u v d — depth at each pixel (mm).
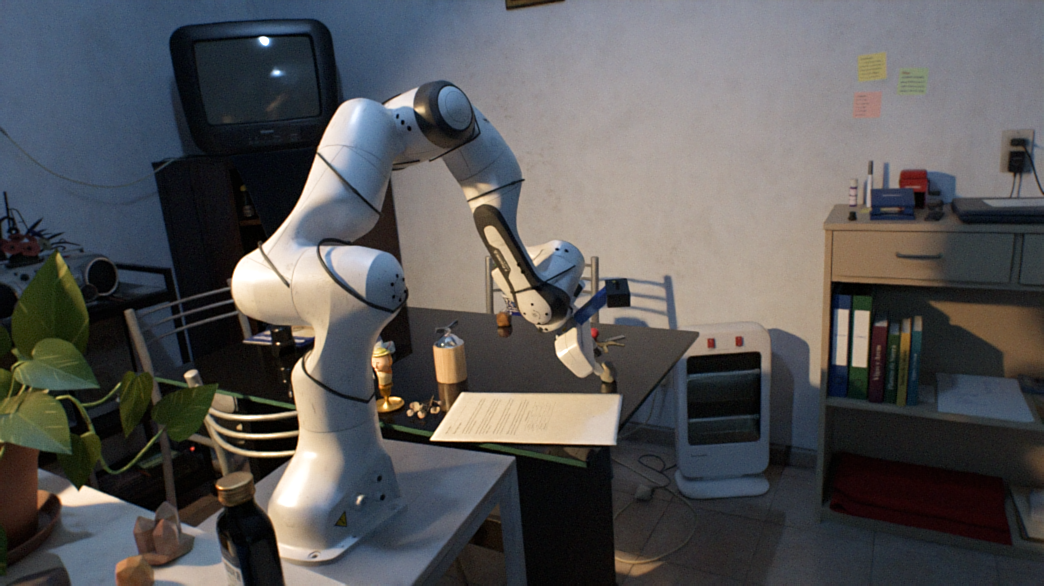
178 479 2509
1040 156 1896
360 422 960
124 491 2375
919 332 1884
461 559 2118
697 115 2329
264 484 1101
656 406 2694
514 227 1199
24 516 777
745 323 2268
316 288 883
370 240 2938
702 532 2148
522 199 2746
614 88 2445
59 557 761
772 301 2369
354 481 940
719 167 2339
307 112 2705
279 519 917
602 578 1801
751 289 2394
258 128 2645
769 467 2482
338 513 917
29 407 758
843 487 2145
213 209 2711
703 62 2275
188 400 857
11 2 2351
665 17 2296
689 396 2274
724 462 2337
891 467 2231
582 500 1653
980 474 2129
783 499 2281
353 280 869
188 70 2532
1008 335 2032
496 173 1178
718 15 2214
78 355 799
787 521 2164
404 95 1071
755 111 2236
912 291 2130
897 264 1836
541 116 2611
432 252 3036
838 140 2138
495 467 1095
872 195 1908
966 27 1903
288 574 703
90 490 905
